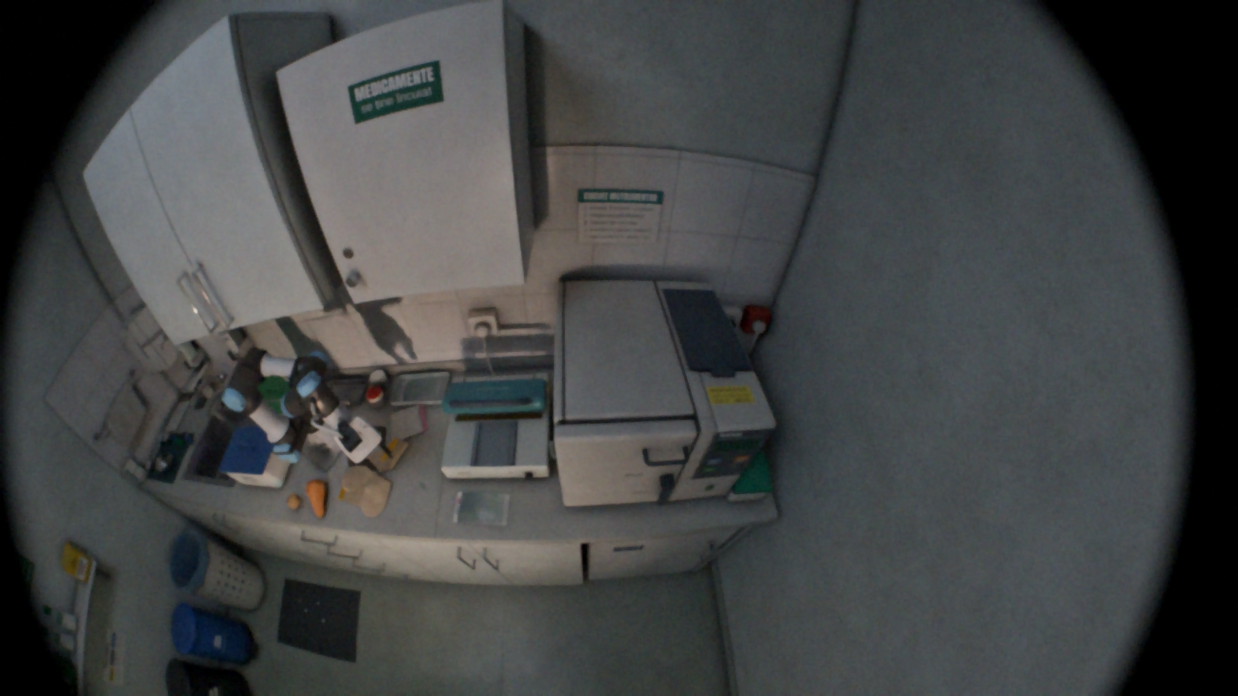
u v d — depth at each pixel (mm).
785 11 376
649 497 859
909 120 359
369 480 906
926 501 467
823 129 598
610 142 668
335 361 1102
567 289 899
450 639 1357
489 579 1348
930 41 208
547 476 942
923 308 467
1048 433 216
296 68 251
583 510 902
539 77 535
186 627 692
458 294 959
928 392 474
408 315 994
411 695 1149
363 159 418
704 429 634
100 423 503
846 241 659
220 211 345
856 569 647
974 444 364
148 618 547
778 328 1032
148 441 825
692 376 715
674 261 926
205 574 899
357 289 617
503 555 1010
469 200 516
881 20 276
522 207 598
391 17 355
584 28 452
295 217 441
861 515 657
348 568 1363
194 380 891
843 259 683
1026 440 257
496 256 610
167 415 975
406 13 358
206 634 783
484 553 923
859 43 371
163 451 859
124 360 660
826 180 673
